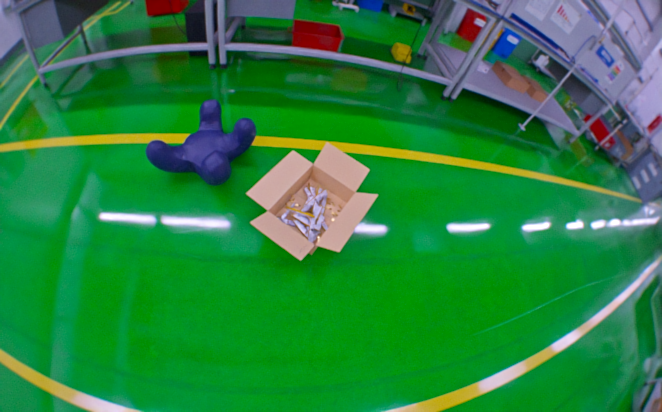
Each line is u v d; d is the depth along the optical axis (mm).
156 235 902
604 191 2256
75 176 890
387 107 1674
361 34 2274
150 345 691
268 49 1464
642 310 1427
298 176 1079
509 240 1345
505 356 970
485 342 993
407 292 1047
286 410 709
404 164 1427
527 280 1230
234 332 811
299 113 1441
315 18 2277
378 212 1220
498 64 2135
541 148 2095
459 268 1167
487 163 1658
